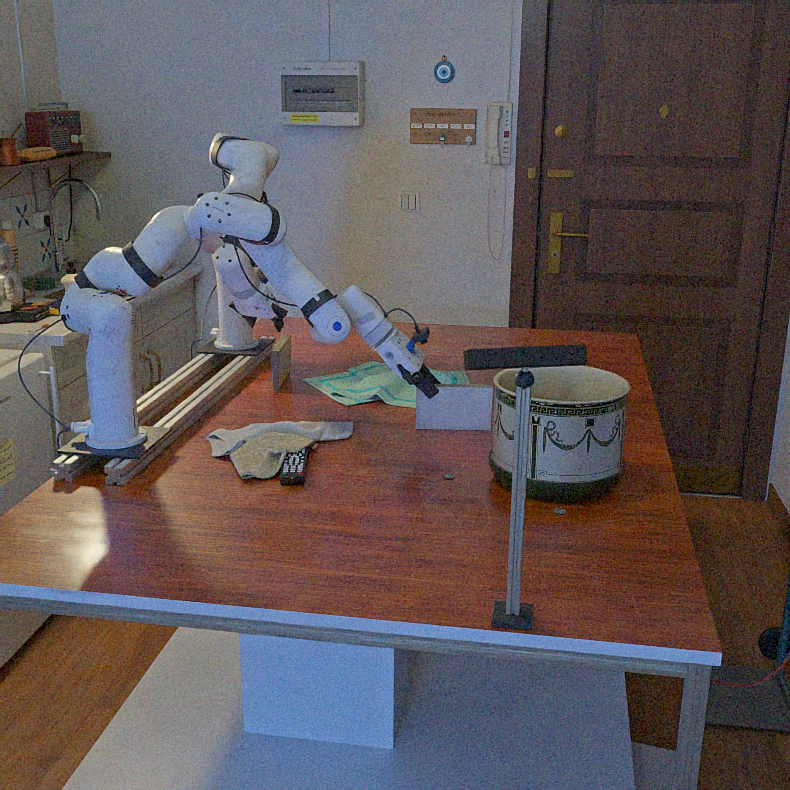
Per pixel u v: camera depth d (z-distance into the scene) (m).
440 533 1.752
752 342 3.831
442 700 2.316
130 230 4.085
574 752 2.139
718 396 3.911
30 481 2.853
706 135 3.624
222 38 3.794
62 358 3.012
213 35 3.795
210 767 2.083
